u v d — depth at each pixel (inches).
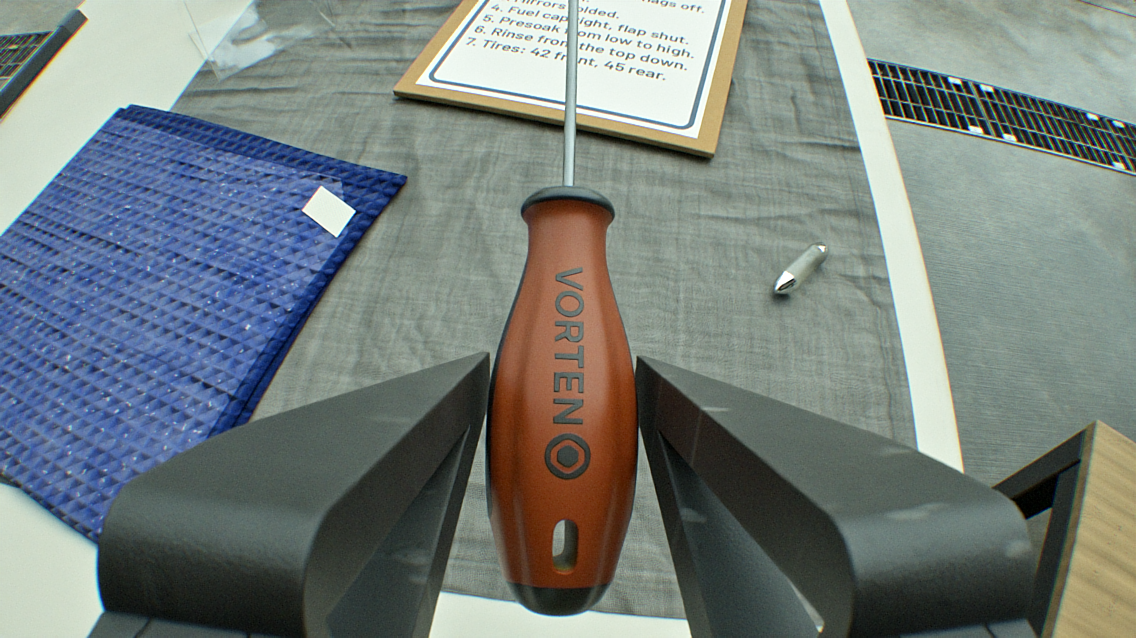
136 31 14.87
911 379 9.63
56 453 8.36
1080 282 47.66
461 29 13.83
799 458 2.57
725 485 2.98
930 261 48.18
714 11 14.49
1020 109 60.28
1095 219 51.90
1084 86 64.14
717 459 3.09
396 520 2.70
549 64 13.10
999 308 45.92
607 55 13.32
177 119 12.49
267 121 12.54
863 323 10.12
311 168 11.45
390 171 11.72
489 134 12.23
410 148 12.04
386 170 11.74
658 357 9.73
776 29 14.54
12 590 7.50
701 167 11.88
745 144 12.26
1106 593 13.51
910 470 2.38
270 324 9.64
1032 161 55.64
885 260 10.82
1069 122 59.92
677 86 12.78
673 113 12.30
